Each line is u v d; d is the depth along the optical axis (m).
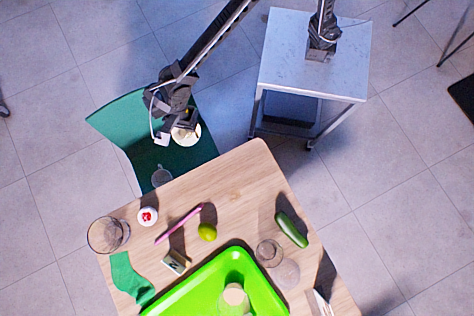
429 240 1.544
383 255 1.529
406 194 1.598
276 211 0.857
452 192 1.599
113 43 1.815
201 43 0.568
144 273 0.822
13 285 1.511
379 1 1.868
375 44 1.800
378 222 1.566
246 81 1.751
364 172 1.626
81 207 1.595
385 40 1.806
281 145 1.663
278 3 1.870
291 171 1.630
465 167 1.628
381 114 1.700
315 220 1.571
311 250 0.833
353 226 1.563
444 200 1.589
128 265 0.824
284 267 0.823
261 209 0.859
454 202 1.587
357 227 1.562
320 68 0.939
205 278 0.814
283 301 0.804
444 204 1.585
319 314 0.796
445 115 1.696
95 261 1.533
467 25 1.824
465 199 1.590
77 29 1.839
